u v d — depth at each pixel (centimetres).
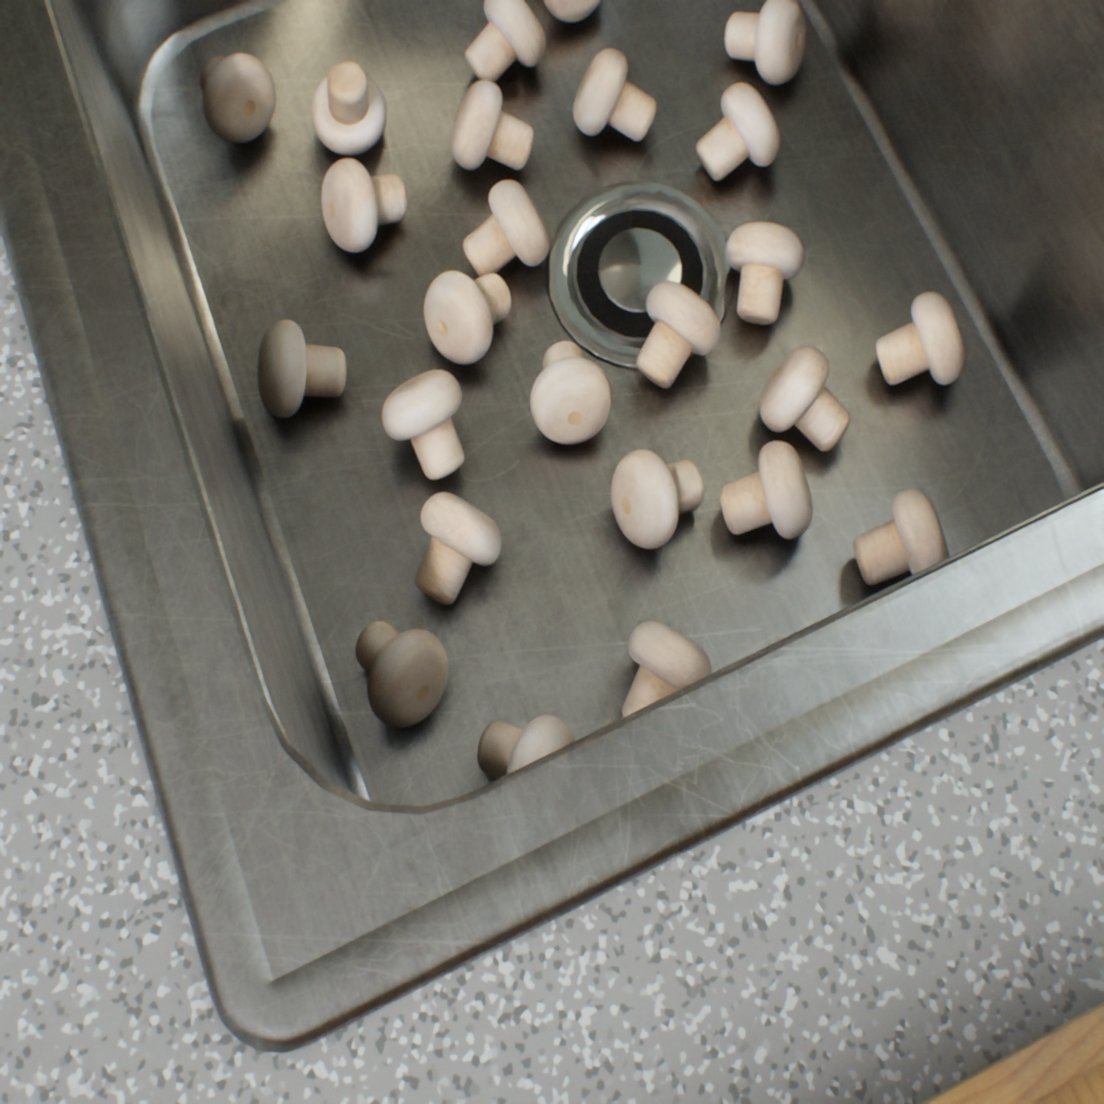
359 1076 41.0
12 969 42.1
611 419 67.9
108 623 45.9
